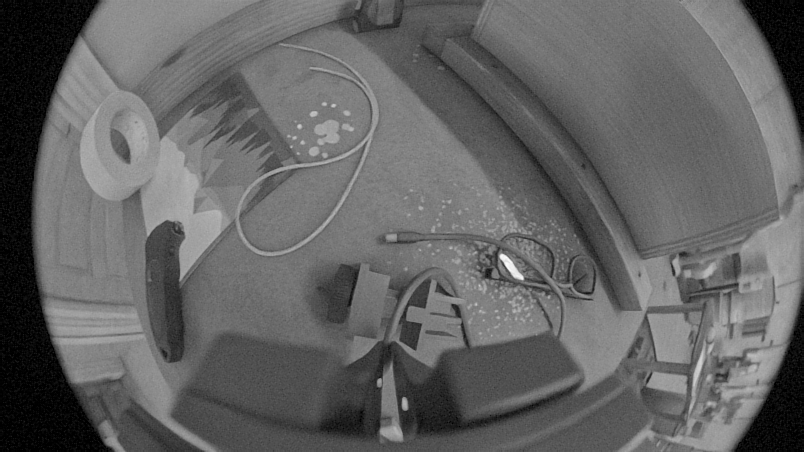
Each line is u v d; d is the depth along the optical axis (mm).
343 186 194
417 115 230
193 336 123
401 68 249
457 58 243
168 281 113
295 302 160
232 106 192
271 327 149
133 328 345
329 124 209
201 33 126
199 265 146
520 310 191
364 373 59
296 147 196
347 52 245
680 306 721
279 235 172
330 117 211
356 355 157
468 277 191
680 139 102
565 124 221
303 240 172
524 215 219
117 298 290
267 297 156
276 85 213
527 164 239
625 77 124
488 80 229
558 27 147
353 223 187
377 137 214
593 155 209
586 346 191
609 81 142
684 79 69
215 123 182
